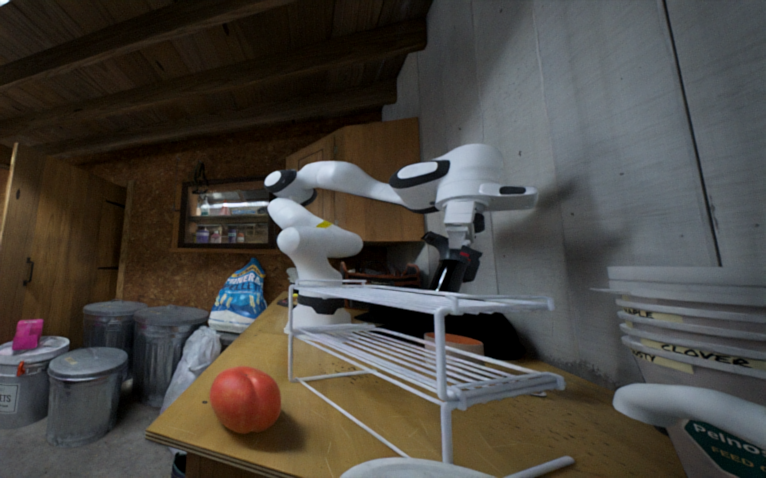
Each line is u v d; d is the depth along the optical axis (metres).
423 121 1.135
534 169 0.574
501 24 0.675
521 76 0.610
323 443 0.272
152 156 2.436
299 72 1.282
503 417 0.332
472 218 0.436
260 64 1.356
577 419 0.333
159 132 2.023
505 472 0.241
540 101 0.560
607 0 0.434
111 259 2.303
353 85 1.560
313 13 1.123
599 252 0.444
